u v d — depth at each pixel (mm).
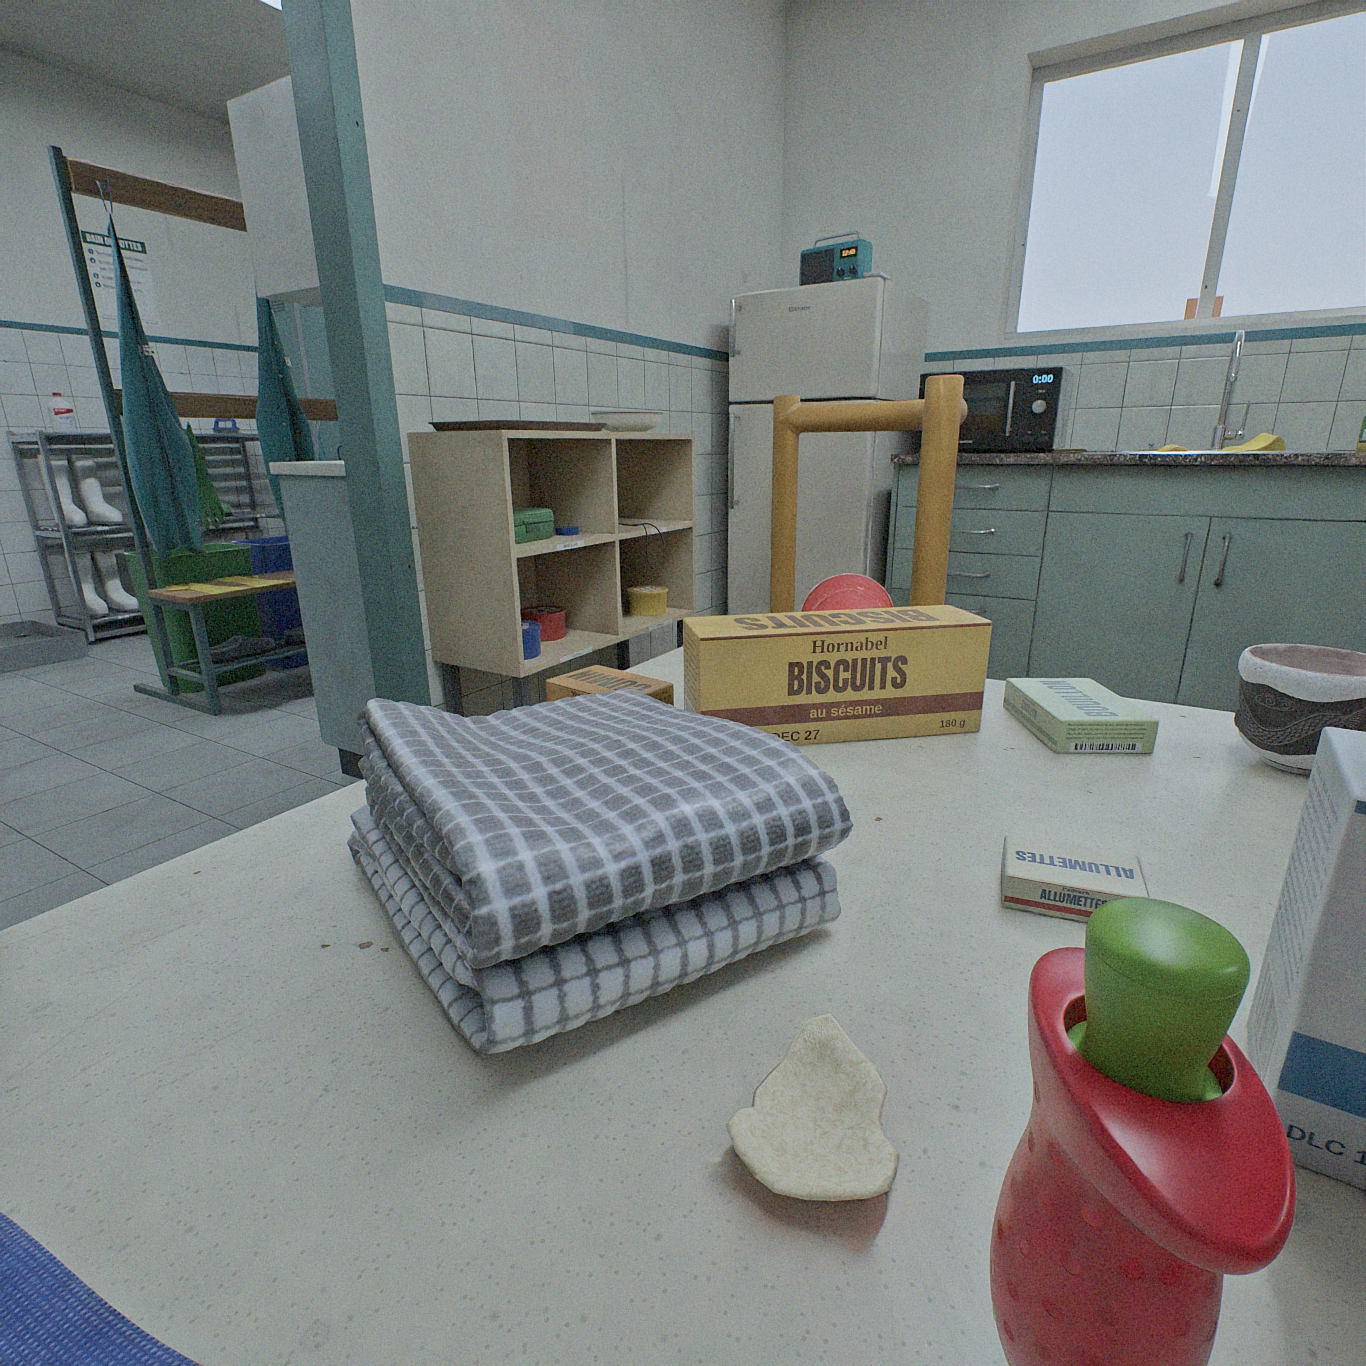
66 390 3885
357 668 2096
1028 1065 234
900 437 2862
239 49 3520
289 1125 216
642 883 234
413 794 259
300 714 2802
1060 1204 121
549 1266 178
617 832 240
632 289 2393
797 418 2266
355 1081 230
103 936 300
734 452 2800
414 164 1682
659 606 2328
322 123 1527
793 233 3148
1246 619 2223
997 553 2530
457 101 1752
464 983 236
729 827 256
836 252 2653
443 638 1877
